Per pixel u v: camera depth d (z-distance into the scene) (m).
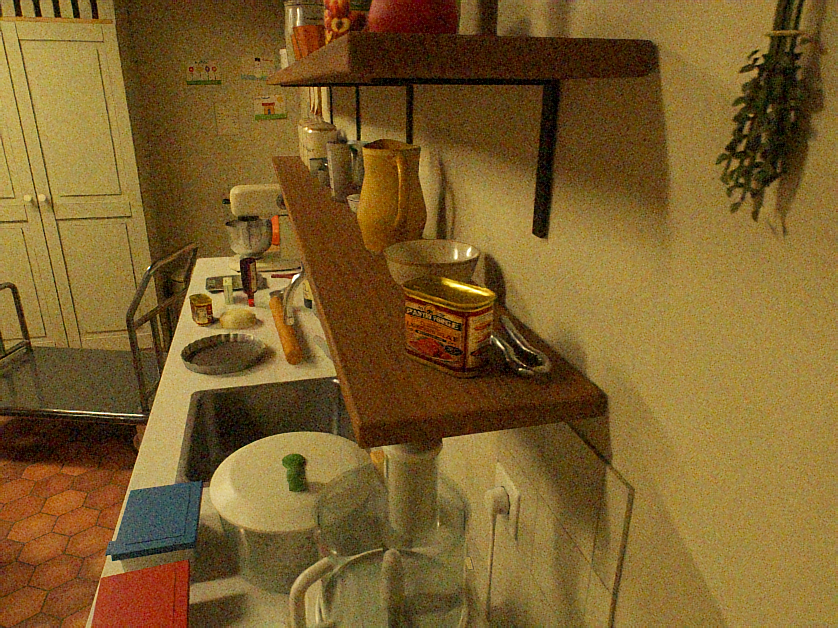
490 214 0.857
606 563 0.611
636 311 0.536
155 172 3.901
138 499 1.019
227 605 0.910
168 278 4.154
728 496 0.444
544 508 0.746
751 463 0.419
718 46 0.418
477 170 0.893
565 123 0.631
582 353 0.635
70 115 3.247
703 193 0.443
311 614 0.727
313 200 1.593
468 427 0.564
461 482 1.082
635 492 0.561
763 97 0.355
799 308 0.371
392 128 1.414
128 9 3.537
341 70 0.461
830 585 0.366
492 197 0.844
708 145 0.435
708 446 0.460
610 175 0.558
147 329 3.754
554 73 0.468
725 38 0.411
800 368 0.374
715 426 0.451
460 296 0.618
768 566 0.412
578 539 0.665
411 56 0.436
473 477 1.012
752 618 0.430
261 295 2.269
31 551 2.244
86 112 3.261
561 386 0.604
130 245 3.557
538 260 0.719
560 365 0.649
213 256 4.177
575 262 0.634
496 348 0.691
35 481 2.641
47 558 2.211
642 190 0.514
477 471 0.989
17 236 3.388
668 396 0.502
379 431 0.541
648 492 0.541
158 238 3.908
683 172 0.462
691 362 0.471
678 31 0.455
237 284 2.336
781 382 0.389
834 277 0.347
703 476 0.468
